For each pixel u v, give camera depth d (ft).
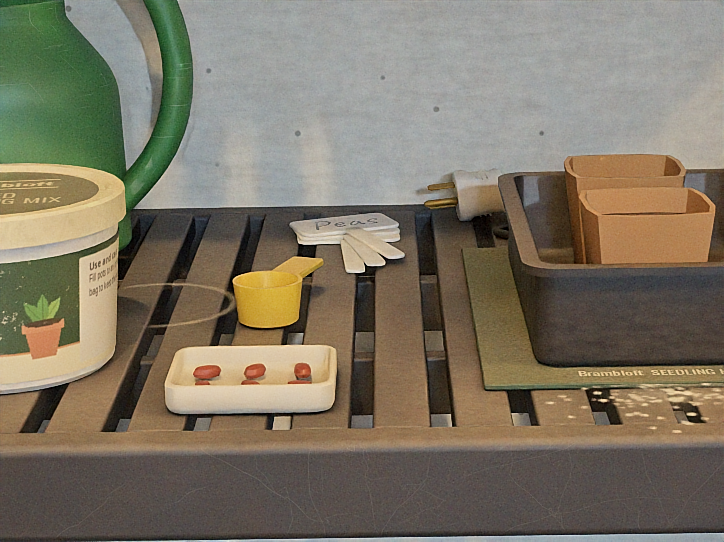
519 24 3.837
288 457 2.523
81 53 3.437
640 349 2.769
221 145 3.911
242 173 3.927
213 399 2.623
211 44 3.855
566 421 2.587
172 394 2.625
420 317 3.101
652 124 3.890
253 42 3.853
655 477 2.525
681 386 2.715
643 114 3.885
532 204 3.374
